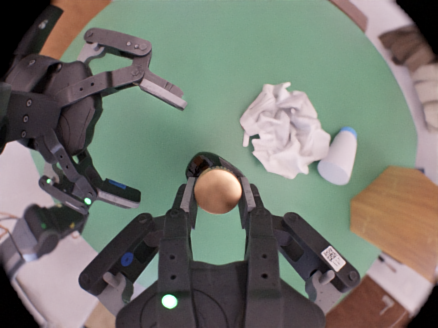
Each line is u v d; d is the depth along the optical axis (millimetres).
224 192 94
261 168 237
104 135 213
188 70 211
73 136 66
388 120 247
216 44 207
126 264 52
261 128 215
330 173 210
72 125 62
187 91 216
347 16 195
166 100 90
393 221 130
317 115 233
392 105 244
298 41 212
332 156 194
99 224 231
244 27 204
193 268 52
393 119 249
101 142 214
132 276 56
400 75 311
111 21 170
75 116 62
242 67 216
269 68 218
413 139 272
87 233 231
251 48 212
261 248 55
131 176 225
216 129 226
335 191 252
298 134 223
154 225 74
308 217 254
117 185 110
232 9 195
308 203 250
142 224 69
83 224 224
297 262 66
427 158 383
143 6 174
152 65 205
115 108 209
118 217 232
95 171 98
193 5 187
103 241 235
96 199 93
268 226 71
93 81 56
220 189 94
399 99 245
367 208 204
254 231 69
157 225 75
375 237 177
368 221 202
